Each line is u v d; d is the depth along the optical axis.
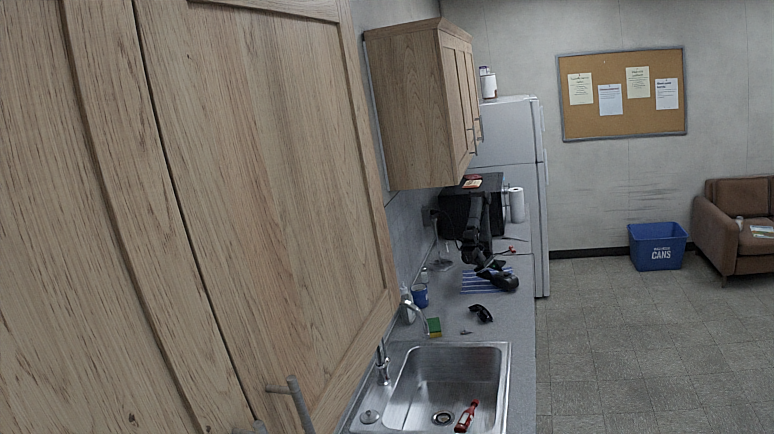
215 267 0.410
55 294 0.250
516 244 2.562
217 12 0.432
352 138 0.794
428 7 3.253
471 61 2.934
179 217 0.367
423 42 1.724
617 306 3.288
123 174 0.308
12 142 0.223
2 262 0.214
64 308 0.256
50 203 0.251
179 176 0.369
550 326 3.225
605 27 3.444
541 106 3.725
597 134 3.779
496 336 1.717
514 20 3.633
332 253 0.687
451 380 1.748
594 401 2.384
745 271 3.022
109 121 0.294
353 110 0.793
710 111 3.421
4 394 0.203
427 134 1.857
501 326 1.779
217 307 0.408
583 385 2.537
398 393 1.544
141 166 0.326
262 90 0.518
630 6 3.319
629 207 3.931
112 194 0.297
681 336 2.743
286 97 0.574
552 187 4.069
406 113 1.848
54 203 0.254
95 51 0.278
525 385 1.409
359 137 0.808
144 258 0.325
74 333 0.261
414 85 1.797
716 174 3.588
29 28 0.228
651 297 3.298
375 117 1.889
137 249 0.318
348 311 0.730
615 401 2.340
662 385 2.358
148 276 0.327
